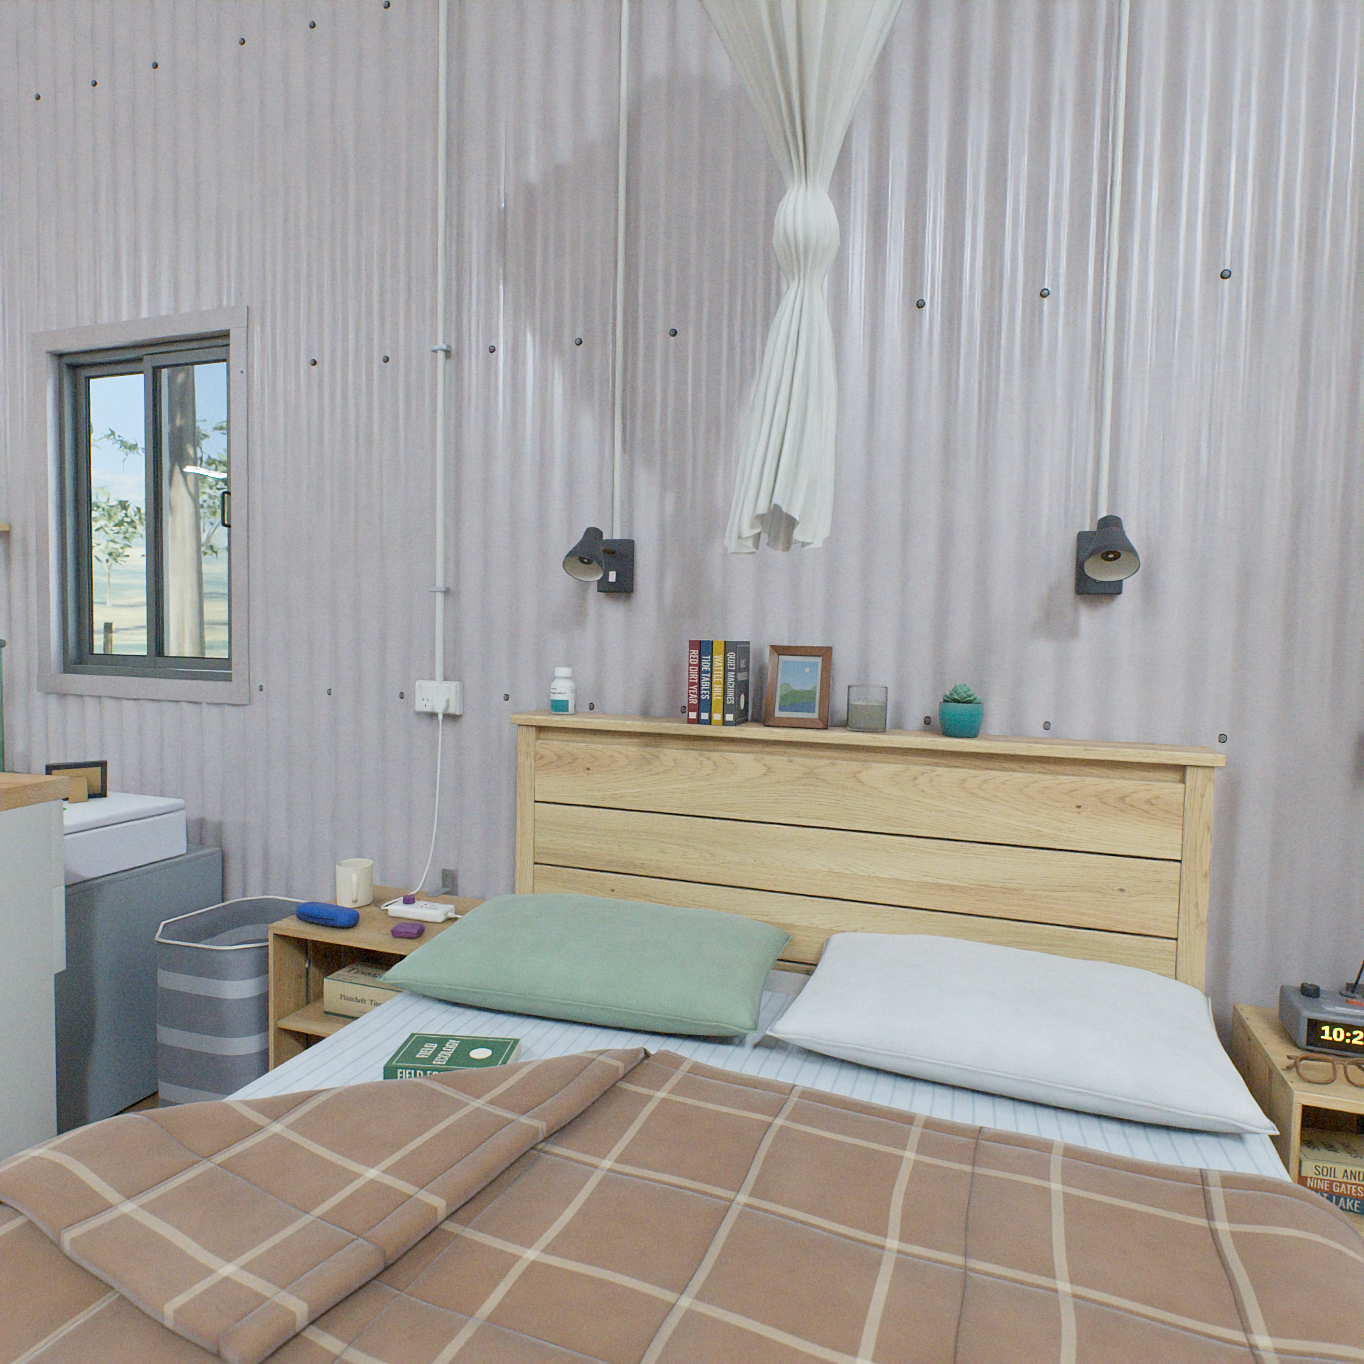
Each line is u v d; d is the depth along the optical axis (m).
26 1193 0.898
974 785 1.637
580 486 2.018
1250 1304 0.834
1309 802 1.584
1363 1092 1.273
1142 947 1.555
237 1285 0.791
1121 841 1.559
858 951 1.489
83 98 2.482
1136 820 1.550
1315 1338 0.784
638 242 1.948
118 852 2.107
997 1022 1.251
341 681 2.266
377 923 1.912
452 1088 1.134
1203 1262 0.894
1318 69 1.531
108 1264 0.813
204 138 2.341
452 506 2.149
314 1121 1.054
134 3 2.394
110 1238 0.848
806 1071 1.328
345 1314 0.805
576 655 2.038
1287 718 1.583
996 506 1.724
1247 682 1.597
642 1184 1.004
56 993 1.961
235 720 2.400
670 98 1.915
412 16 2.110
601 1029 1.454
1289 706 1.580
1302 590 1.562
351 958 2.130
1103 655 1.679
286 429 2.291
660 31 1.922
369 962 2.034
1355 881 1.566
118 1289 0.805
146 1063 2.182
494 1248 0.895
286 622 2.322
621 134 1.924
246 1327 0.744
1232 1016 1.583
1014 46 1.679
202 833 2.440
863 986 1.358
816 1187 1.005
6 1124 1.478
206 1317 0.754
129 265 2.459
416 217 2.132
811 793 1.739
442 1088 1.133
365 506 2.218
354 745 2.276
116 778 2.560
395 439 2.188
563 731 1.934
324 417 2.260
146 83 2.410
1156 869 1.542
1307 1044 1.391
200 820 2.455
